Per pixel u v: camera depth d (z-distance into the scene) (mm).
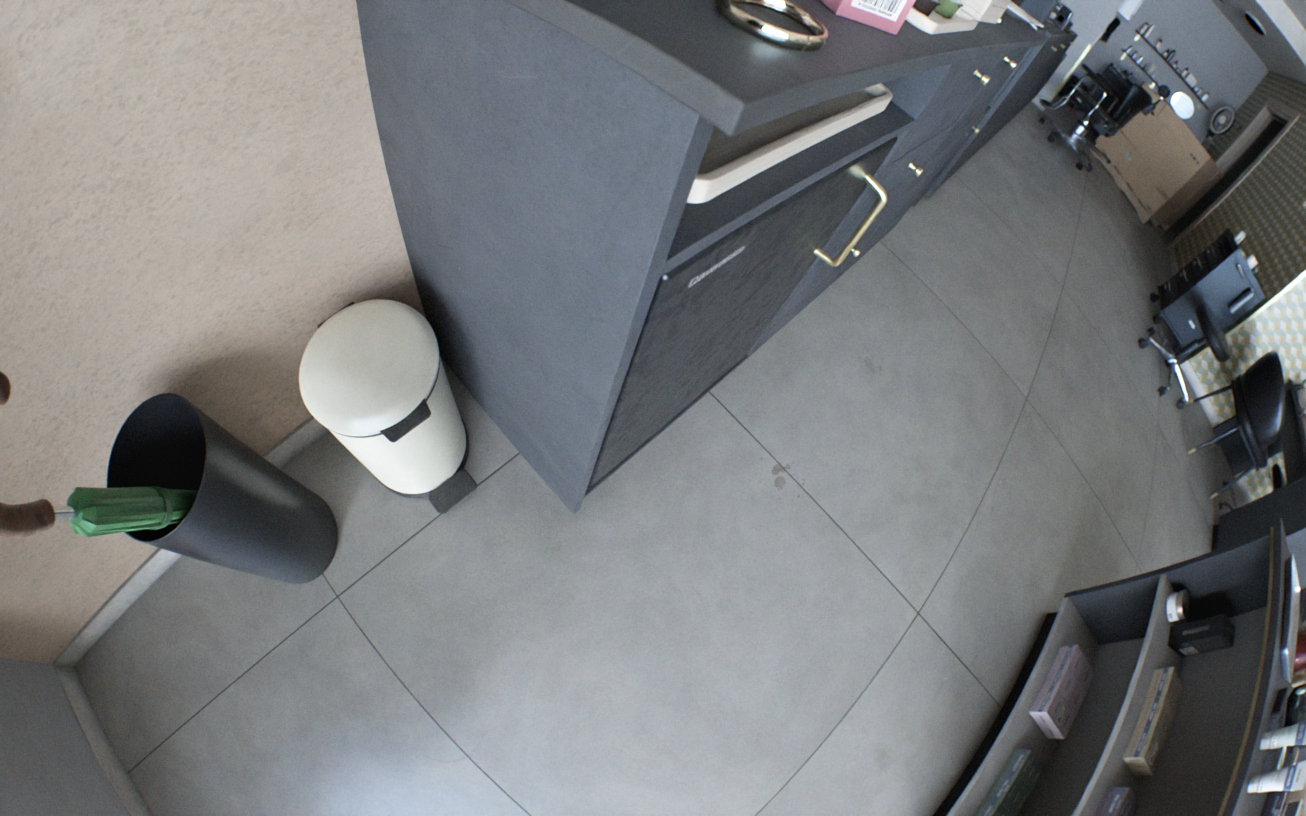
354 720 736
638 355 471
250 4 281
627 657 898
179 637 690
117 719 536
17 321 242
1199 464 1615
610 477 1043
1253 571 464
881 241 1535
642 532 1007
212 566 778
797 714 896
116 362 421
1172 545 1320
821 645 967
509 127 330
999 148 2239
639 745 827
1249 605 476
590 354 466
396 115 471
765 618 975
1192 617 648
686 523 1032
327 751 692
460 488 931
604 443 688
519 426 876
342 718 731
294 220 552
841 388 1246
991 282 1607
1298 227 928
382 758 716
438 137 426
